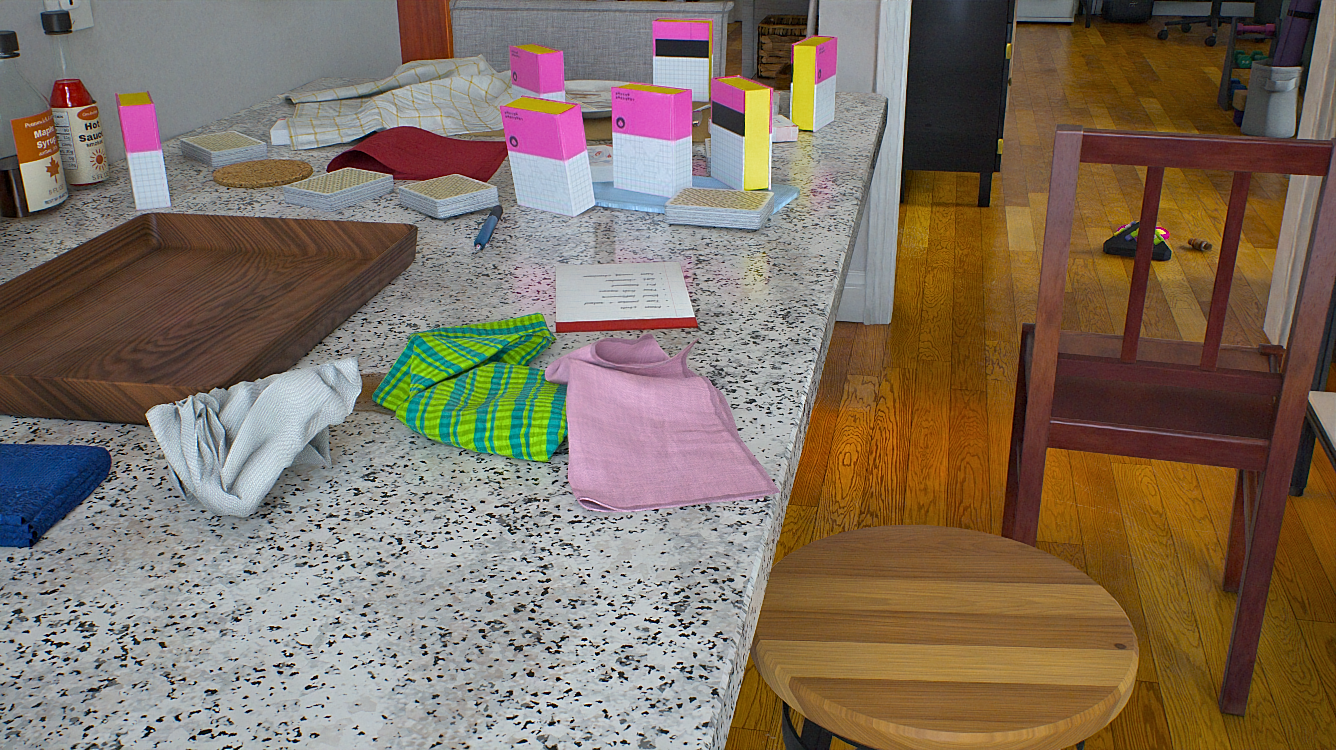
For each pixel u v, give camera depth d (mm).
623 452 758
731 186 1304
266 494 732
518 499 724
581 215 1237
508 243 1158
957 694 1078
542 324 926
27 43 1304
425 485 740
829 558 1277
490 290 1043
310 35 1878
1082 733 1057
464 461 767
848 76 3340
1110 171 5042
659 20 1692
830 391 3148
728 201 1197
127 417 809
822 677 1101
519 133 1223
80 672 580
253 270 1082
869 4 3263
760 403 838
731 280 1060
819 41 1545
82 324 970
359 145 1398
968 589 1224
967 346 3405
